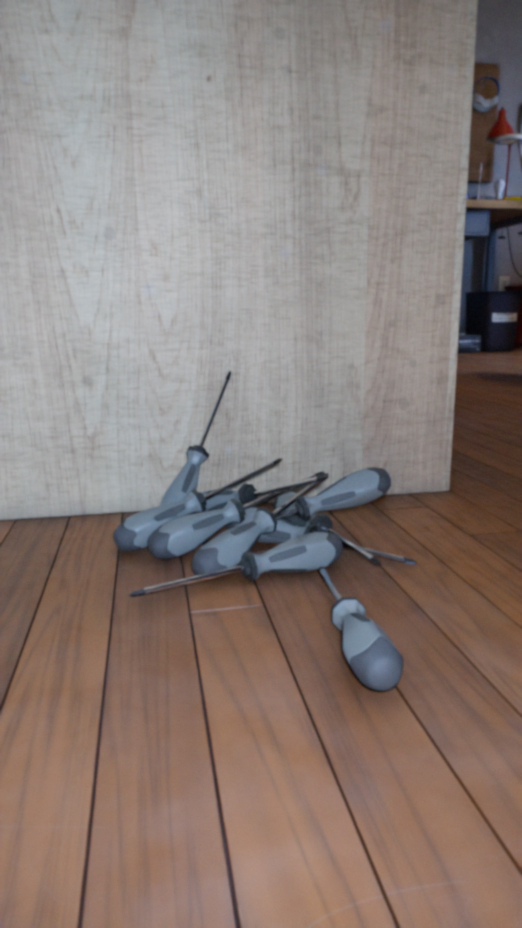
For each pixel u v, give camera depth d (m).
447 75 0.698
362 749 0.336
